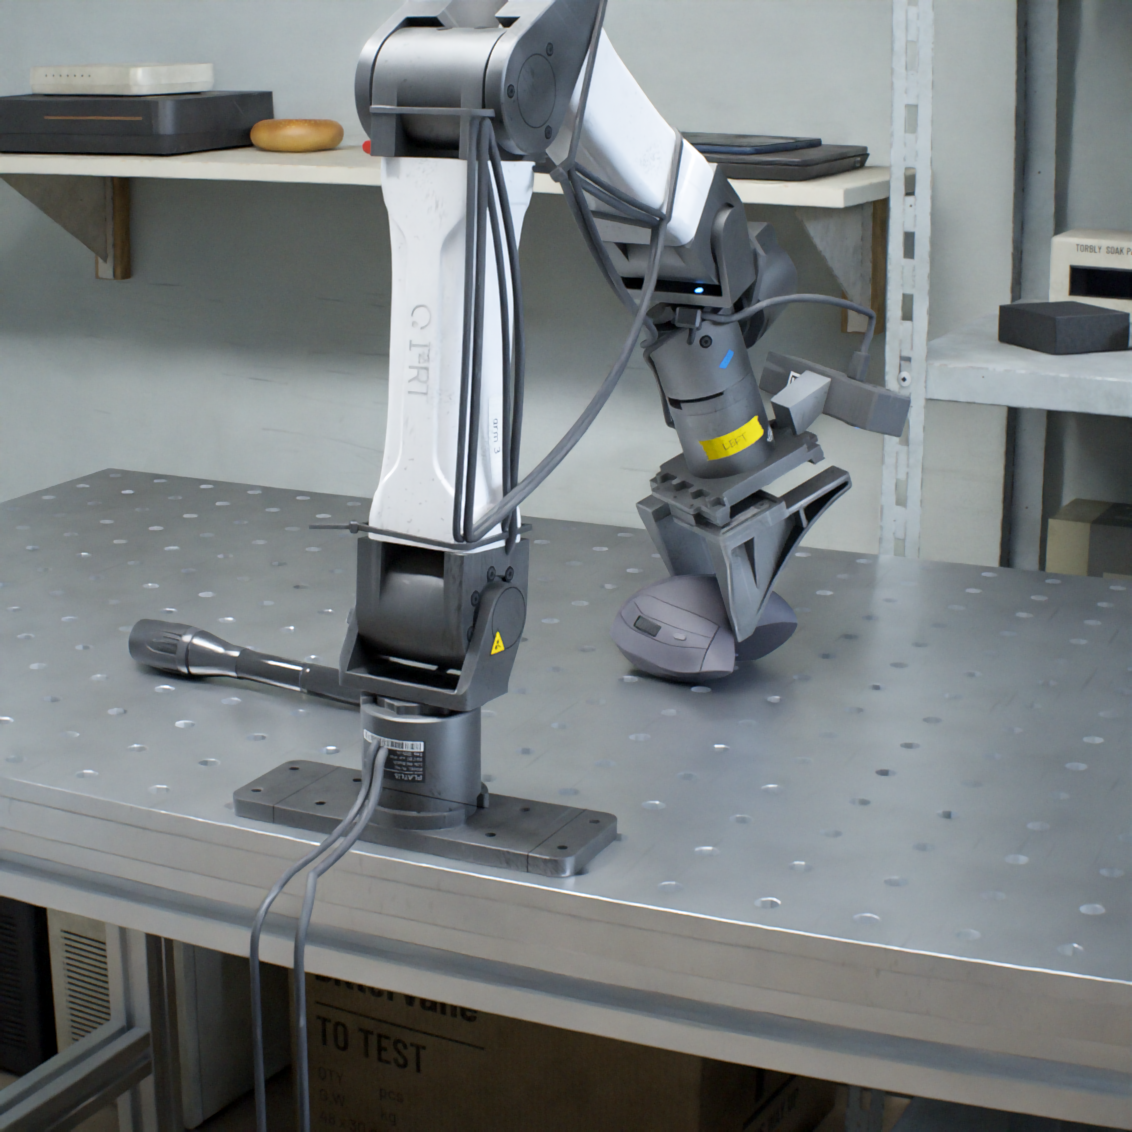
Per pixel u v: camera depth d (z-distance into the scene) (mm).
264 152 2400
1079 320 1782
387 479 1121
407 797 1112
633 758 1249
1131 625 1501
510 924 1077
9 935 2373
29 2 2707
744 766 1234
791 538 1370
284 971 2408
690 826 1143
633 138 1217
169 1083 2094
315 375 2586
